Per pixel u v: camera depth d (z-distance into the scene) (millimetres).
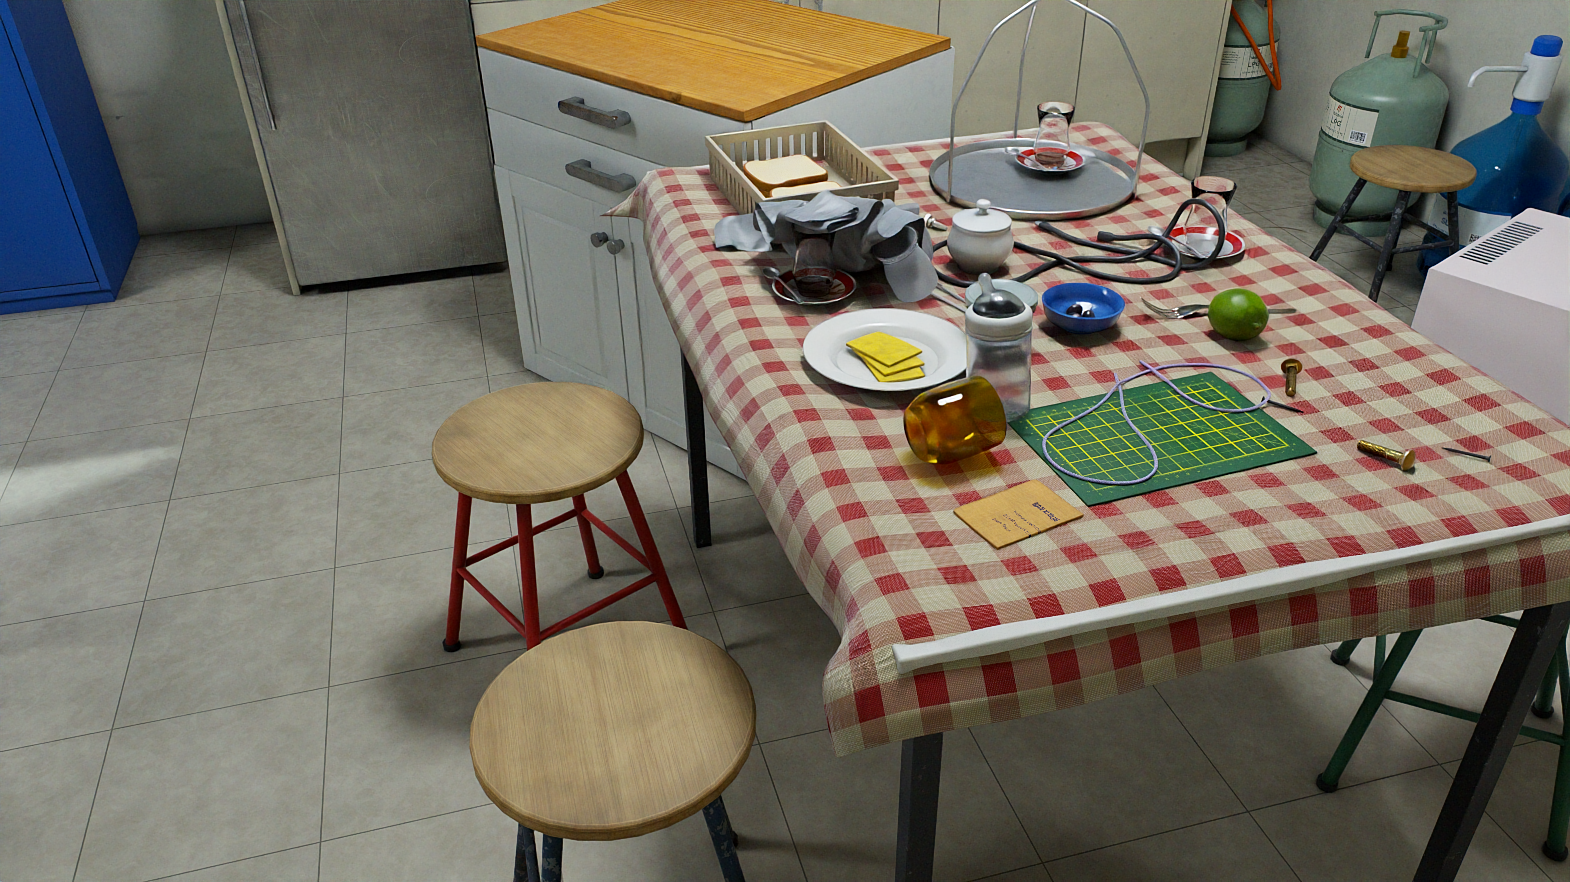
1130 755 1901
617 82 2285
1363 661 2070
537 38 2502
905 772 1167
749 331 1499
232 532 2415
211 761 1917
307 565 2324
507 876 1729
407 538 2390
